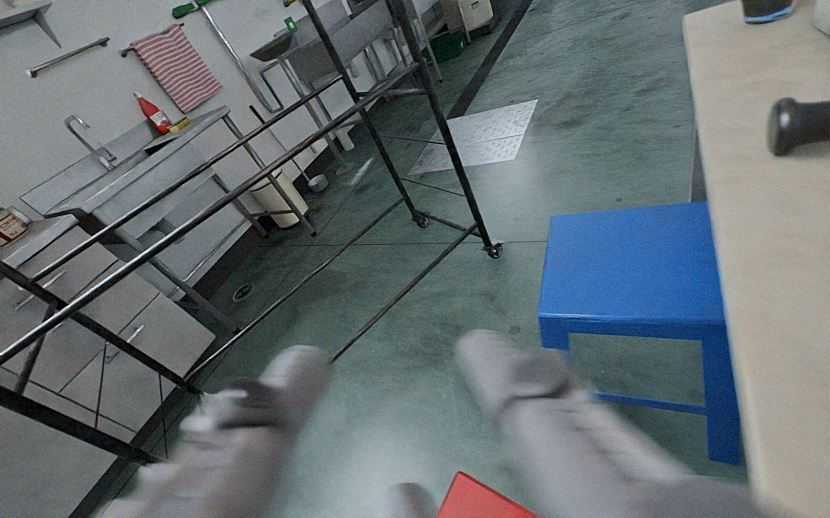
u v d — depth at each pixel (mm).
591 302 647
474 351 106
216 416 71
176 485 55
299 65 2703
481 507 494
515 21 3927
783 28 484
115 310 1396
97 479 1349
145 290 1479
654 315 584
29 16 1556
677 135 1543
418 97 3391
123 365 1416
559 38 2972
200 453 62
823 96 371
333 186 2696
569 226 801
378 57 3518
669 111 1683
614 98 1962
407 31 938
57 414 764
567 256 743
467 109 2697
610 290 648
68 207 1423
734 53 490
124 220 1112
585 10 3208
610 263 689
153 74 1949
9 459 1164
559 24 3226
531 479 62
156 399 1510
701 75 484
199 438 65
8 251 1241
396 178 1630
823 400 208
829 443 195
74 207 1351
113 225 1101
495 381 86
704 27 574
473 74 3214
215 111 1732
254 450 65
